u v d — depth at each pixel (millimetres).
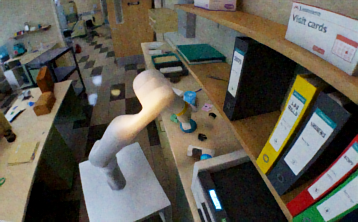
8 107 2946
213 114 1280
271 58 506
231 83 596
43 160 1239
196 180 680
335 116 229
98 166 646
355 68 204
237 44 507
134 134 511
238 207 559
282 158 383
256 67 515
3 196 829
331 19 224
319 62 249
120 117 514
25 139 1283
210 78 926
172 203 1595
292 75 583
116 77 3726
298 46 320
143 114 429
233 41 978
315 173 395
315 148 280
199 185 651
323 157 297
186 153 1018
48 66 2028
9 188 887
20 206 803
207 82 891
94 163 633
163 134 1519
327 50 253
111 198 790
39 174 1339
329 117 242
